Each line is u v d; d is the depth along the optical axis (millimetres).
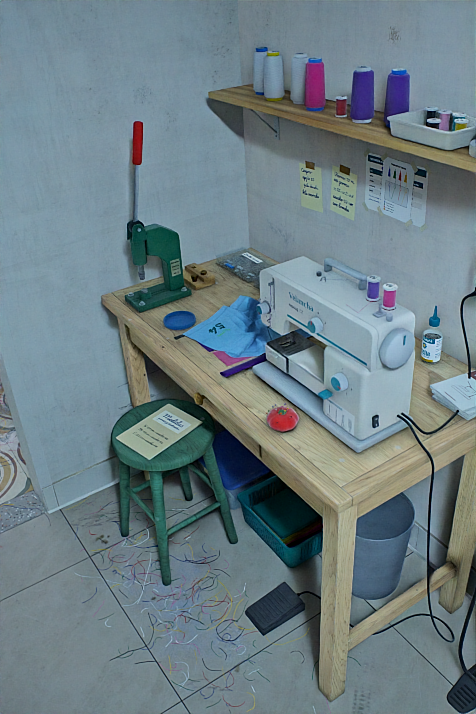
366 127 1485
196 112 2011
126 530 2205
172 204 2101
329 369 1368
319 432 1445
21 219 1850
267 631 1878
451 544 1792
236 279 2093
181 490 2399
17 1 1607
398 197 1661
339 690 1698
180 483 2430
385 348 1249
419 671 1761
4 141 1735
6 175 1776
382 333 1253
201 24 1899
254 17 1891
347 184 1805
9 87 1684
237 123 2107
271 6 1813
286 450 1400
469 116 1373
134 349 2108
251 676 1778
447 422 1437
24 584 2075
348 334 1299
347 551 1413
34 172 1815
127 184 1986
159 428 1963
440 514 1952
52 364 2102
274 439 1432
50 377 2118
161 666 1817
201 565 2108
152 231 1882
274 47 1864
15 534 2256
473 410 1450
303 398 1508
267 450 1437
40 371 2089
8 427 2761
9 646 1888
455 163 1271
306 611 1943
